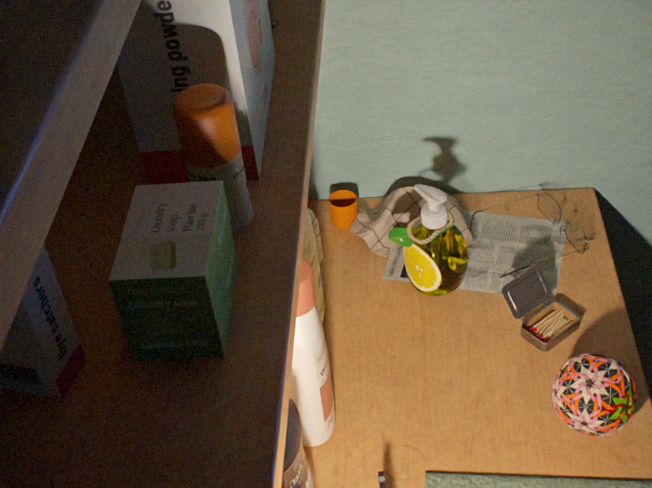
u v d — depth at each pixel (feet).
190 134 2.195
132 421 1.968
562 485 3.537
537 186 4.866
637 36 4.307
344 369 4.081
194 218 2.068
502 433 3.757
